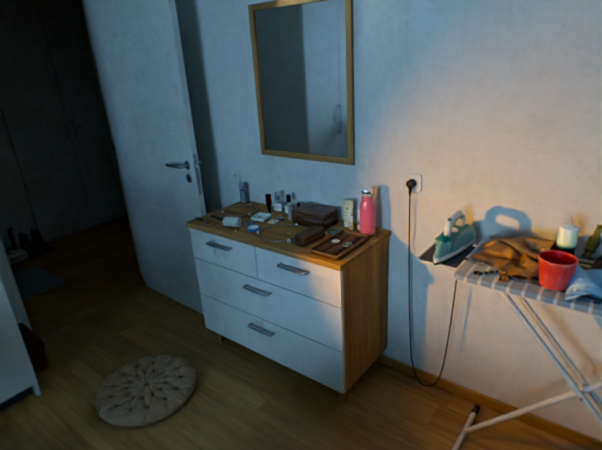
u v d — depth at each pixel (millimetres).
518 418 1974
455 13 1602
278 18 2066
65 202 4402
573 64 1435
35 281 3529
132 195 3030
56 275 3623
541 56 1482
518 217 1700
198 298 2897
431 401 2109
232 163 2614
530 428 1930
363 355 2106
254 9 2122
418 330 2172
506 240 1546
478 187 1758
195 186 2508
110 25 2541
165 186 2716
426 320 2123
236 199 2699
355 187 2125
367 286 2001
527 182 1639
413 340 2212
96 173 4601
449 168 1806
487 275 1455
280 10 2045
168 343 2658
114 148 3150
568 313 1702
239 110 2435
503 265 1496
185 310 3004
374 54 1845
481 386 2053
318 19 1939
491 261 1544
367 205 1957
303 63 2062
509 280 1417
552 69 1475
